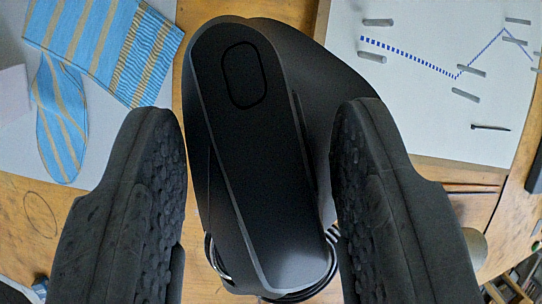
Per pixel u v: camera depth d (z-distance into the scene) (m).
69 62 0.134
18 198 0.175
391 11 0.164
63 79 0.142
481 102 0.211
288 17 0.168
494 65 0.196
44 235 0.198
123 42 0.150
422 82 0.190
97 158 0.179
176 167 0.060
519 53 0.196
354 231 0.052
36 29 0.107
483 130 0.227
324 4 0.157
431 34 0.175
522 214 0.374
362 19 0.164
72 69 0.138
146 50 0.156
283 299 0.275
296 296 0.280
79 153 0.172
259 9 0.163
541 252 2.191
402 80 0.187
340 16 0.161
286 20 0.169
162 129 0.051
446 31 0.175
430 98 0.198
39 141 0.158
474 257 0.240
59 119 0.157
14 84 0.118
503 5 0.170
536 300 2.067
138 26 0.148
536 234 0.475
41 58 0.135
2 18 0.109
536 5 0.173
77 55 0.139
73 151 0.170
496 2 0.168
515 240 0.417
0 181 0.162
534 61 0.205
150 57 0.158
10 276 0.213
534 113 0.259
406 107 0.197
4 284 0.431
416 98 0.195
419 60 0.182
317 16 0.160
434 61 0.184
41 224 0.192
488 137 0.233
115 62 0.153
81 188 0.186
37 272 0.217
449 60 0.186
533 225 0.435
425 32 0.173
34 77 0.131
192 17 0.157
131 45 0.152
